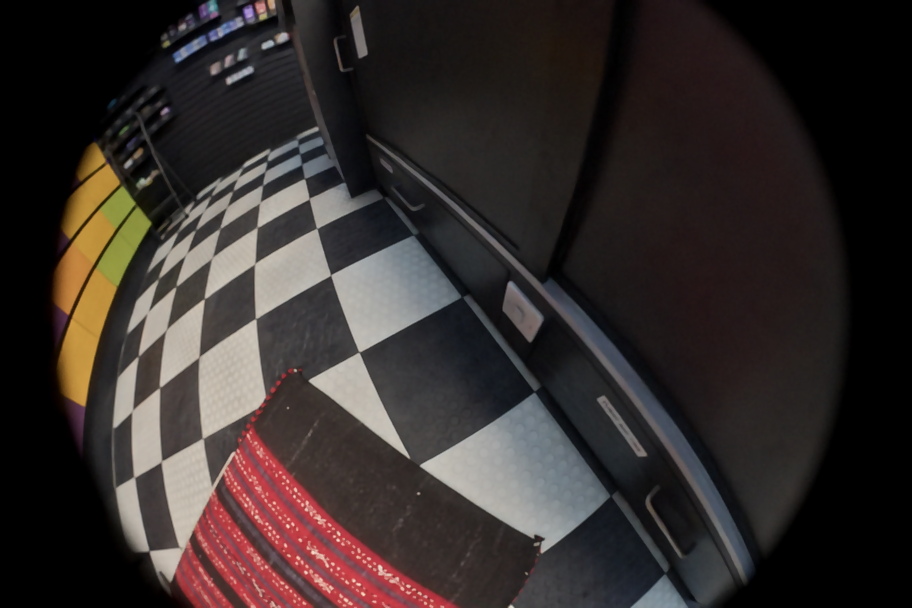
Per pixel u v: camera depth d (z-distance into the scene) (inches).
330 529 13.62
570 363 14.14
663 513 9.42
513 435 18.35
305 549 12.34
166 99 26.10
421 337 23.53
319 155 52.76
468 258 20.72
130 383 19.72
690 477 7.13
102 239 18.73
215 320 25.98
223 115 47.62
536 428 18.50
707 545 5.57
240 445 17.25
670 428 8.86
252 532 12.33
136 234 31.68
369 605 10.01
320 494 15.23
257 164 60.07
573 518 14.09
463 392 20.55
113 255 22.75
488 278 19.16
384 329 24.17
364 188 37.70
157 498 11.38
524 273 14.34
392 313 25.12
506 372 21.29
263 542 11.99
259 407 19.33
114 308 23.08
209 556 9.38
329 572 11.42
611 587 9.76
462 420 19.28
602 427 13.47
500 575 11.65
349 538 13.34
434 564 12.41
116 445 12.98
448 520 14.48
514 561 12.28
